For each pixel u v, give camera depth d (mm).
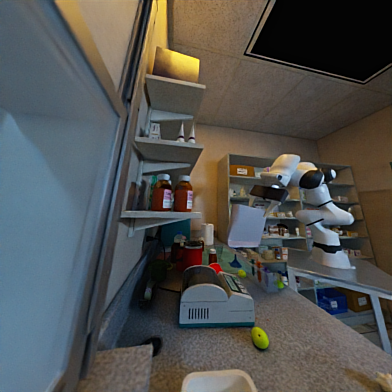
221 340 293
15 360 93
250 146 1764
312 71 1043
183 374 231
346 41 852
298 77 1079
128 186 350
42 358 115
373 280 556
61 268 168
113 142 203
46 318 115
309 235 1302
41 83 152
